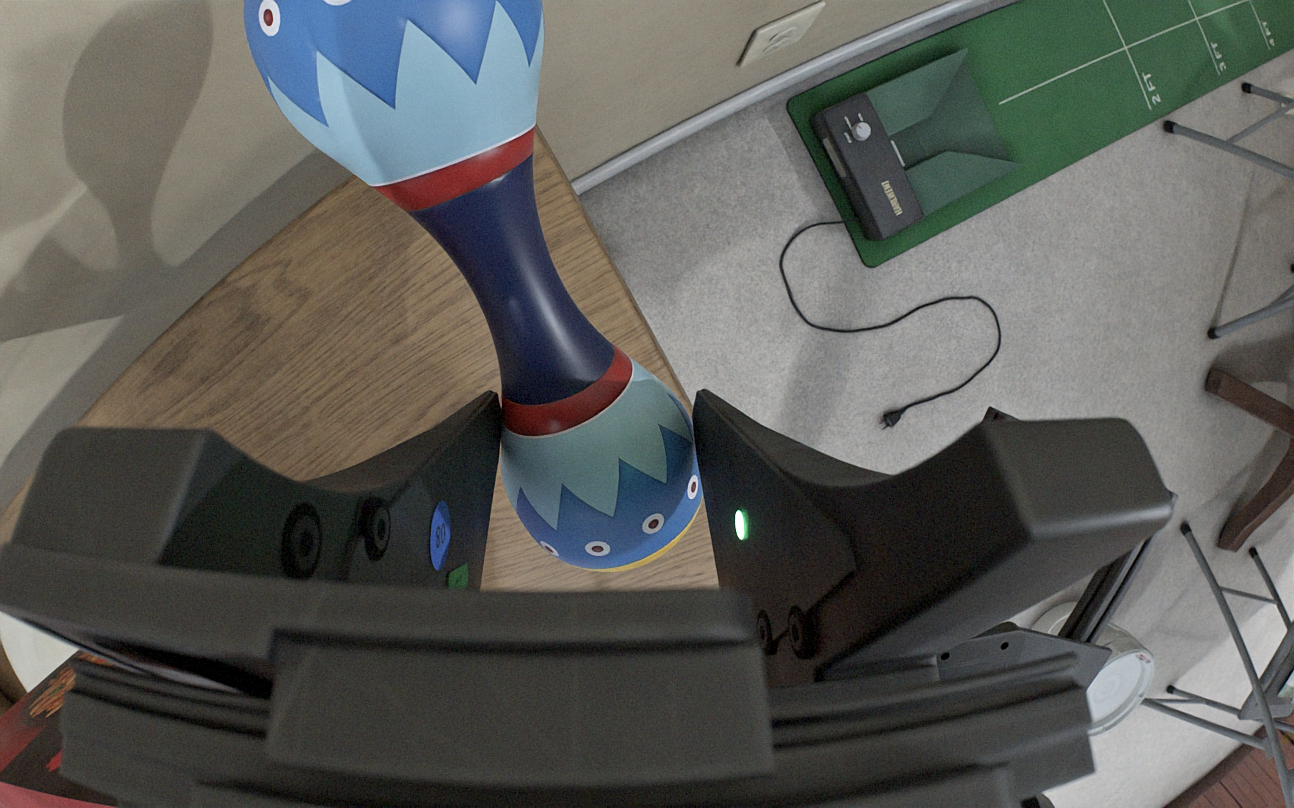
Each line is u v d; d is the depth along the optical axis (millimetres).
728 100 857
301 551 52
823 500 75
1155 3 818
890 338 1031
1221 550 1136
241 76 196
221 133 225
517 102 100
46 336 260
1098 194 943
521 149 108
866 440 1080
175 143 205
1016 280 995
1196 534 1124
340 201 276
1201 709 1289
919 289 1007
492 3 83
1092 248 971
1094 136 910
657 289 1023
